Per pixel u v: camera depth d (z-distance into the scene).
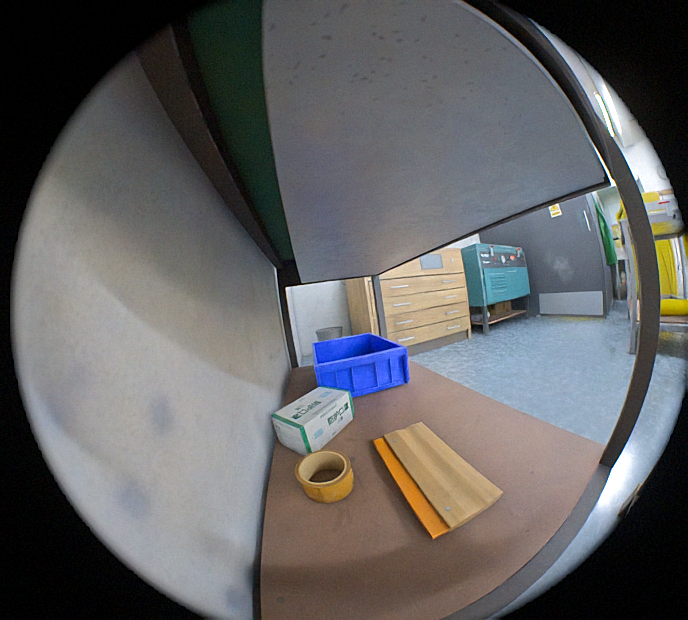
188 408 0.151
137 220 0.094
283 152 0.121
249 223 0.416
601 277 0.836
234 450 0.216
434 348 1.594
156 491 0.051
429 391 0.548
